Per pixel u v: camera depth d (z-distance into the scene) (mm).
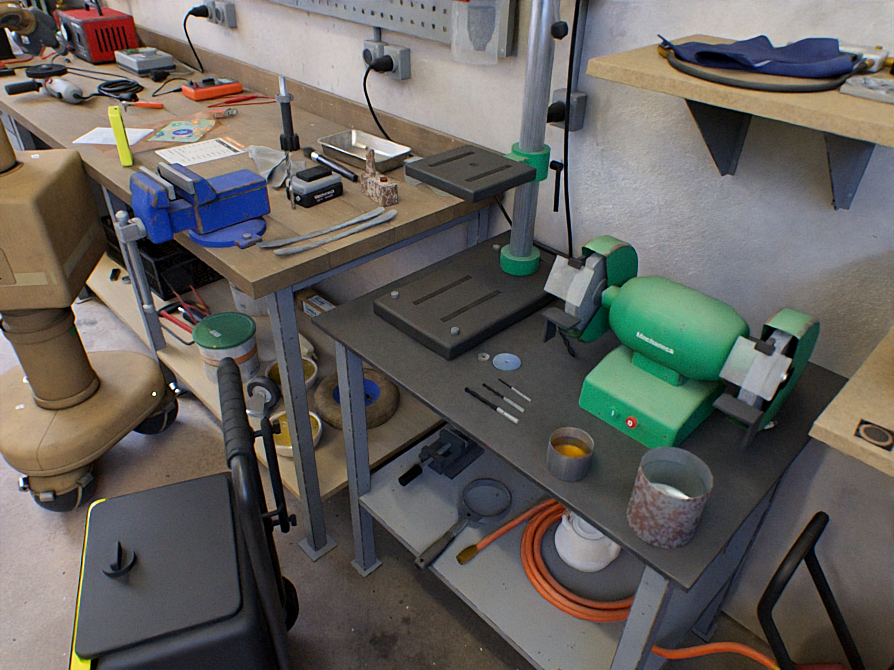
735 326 918
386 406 1870
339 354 1303
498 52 1398
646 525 835
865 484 1235
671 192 1286
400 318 1215
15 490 1911
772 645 1037
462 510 1483
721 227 1239
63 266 1514
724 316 923
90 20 2374
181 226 1245
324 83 1978
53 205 1484
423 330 1180
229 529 1030
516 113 1488
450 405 1064
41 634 1553
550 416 1047
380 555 1756
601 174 1387
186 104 2073
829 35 990
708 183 1223
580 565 1336
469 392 1085
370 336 1219
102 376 1944
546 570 1350
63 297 1533
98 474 1969
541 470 951
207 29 2366
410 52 1658
